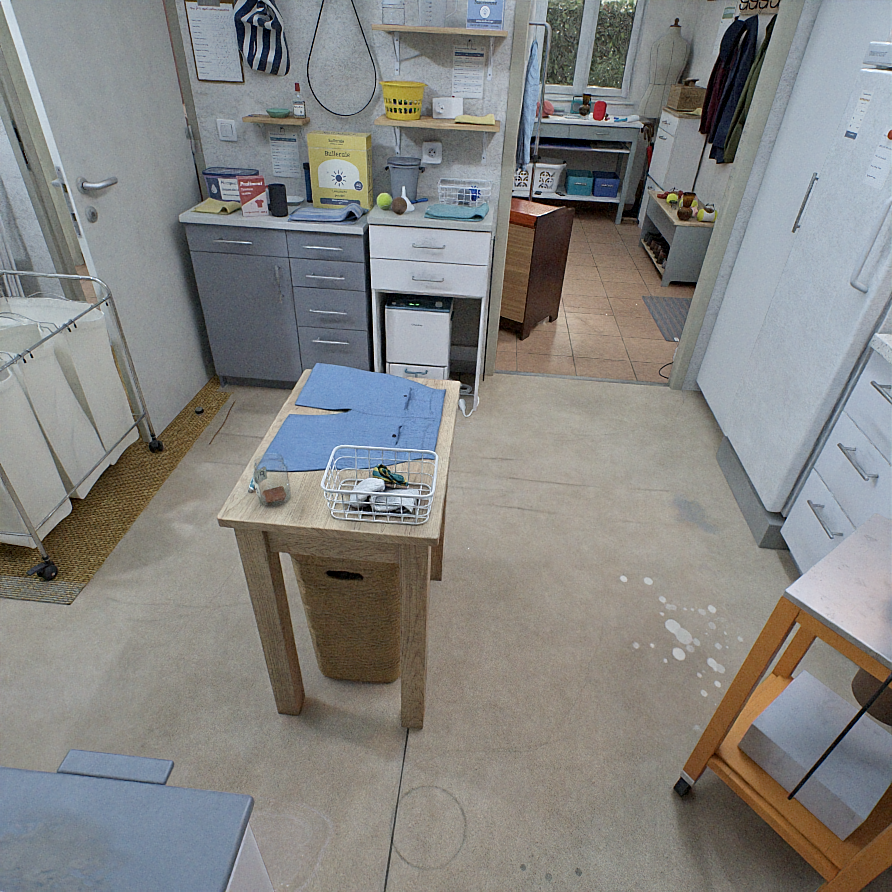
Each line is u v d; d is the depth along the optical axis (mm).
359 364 2795
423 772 1484
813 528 1908
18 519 1838
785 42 2233
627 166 5481
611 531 2227
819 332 1862
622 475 2511
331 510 1163
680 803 1449
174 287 2602
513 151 2534
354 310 2636
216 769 1469
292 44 2386
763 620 1915
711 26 4862
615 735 1582
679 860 1348
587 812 1423
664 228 4456
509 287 3427
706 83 4866
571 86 5634
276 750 1513
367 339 2716
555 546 2151
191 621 1822
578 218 5911
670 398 3060
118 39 2088
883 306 1638
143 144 2287
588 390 3093
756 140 2430
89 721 1555
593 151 5957
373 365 2913
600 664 1757
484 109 2460
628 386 3146
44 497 1915
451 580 1999
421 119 2394
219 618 1835
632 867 1333
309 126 2556
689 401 3043
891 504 1564
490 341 3066
